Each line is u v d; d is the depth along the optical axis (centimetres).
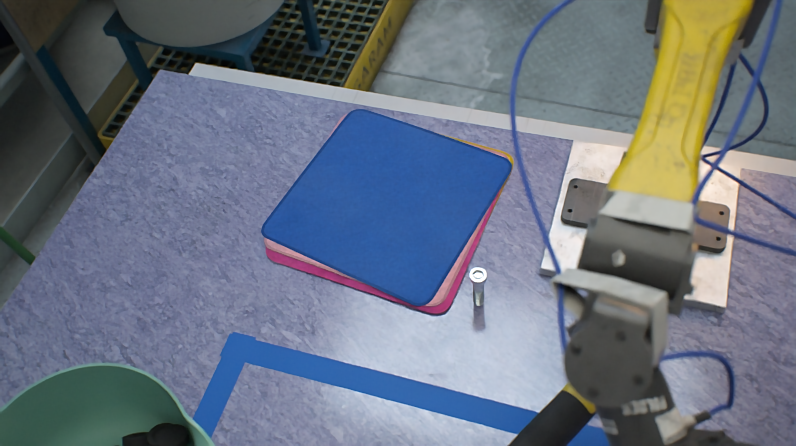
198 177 116.3
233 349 99.4
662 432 57.7
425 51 248.9
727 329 94.0
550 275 100.3
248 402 95.2
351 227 107.1
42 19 198.0
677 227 57.0
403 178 111.0
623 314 52.2
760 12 63.0
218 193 114.2
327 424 92.5
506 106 232.1
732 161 108.1
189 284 105.7
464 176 110.0
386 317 99.7
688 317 95.4
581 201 103.5
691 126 59.2
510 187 109.2
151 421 92.2
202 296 104.4
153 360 99.8
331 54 231.3
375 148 114.7
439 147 113.5
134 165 119.0
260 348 99.1
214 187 114.9
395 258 103.5
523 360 94.5
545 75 237.4
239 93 125.4
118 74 243.5
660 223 57.4
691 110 59.3
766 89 225.1
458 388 93.3
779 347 92.1
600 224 59.0
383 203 108.8
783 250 60.0
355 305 101.2
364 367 96.1
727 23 60.1
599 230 58.9
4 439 84.9
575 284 57.8
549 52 242.7
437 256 103.0
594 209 102.6
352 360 96.8
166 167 118.1
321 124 119.8
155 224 112.2
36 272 109.6
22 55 205.6
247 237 109.2
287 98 123.7
